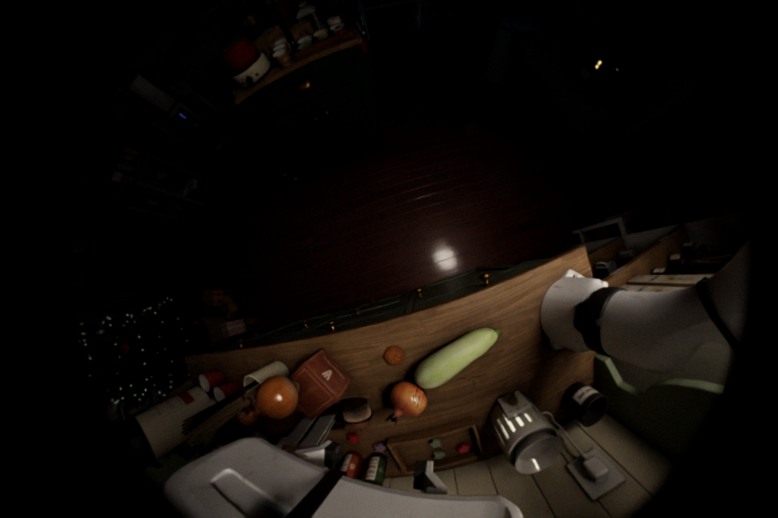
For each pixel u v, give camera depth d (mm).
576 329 222
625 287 325
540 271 324
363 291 1205
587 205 1151
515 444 192
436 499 52
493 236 1185
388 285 1199
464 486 228
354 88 674
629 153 1107
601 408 216
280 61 422
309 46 427
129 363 372
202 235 1385
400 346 328
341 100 724
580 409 224
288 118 689
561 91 1150
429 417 307
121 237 1716
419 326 330
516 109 1280
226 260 1320
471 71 1360
